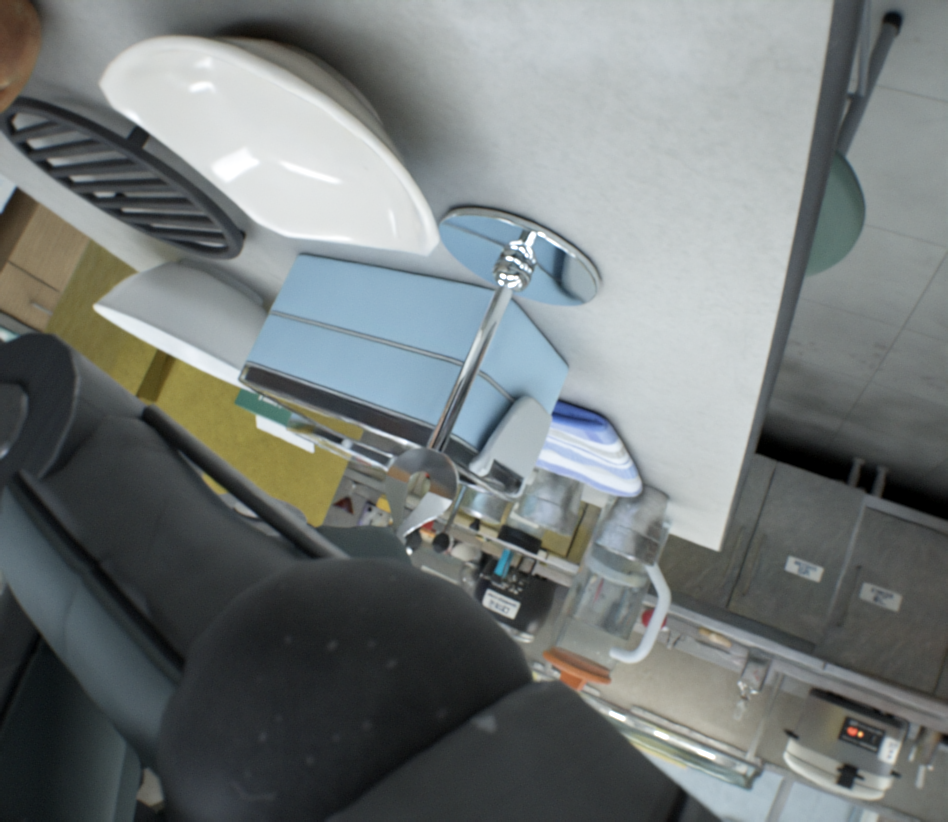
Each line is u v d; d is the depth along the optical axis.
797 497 2.611
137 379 1.191
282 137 0.296
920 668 2.346
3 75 0.263
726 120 0.186
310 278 0.461
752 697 2.933
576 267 0.309
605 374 0.455
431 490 0.307
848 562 2.550
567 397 0.552
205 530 0.051
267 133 0.297
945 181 1.115
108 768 0.055
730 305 0.290
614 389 0.478
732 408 0.411
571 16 0.173
